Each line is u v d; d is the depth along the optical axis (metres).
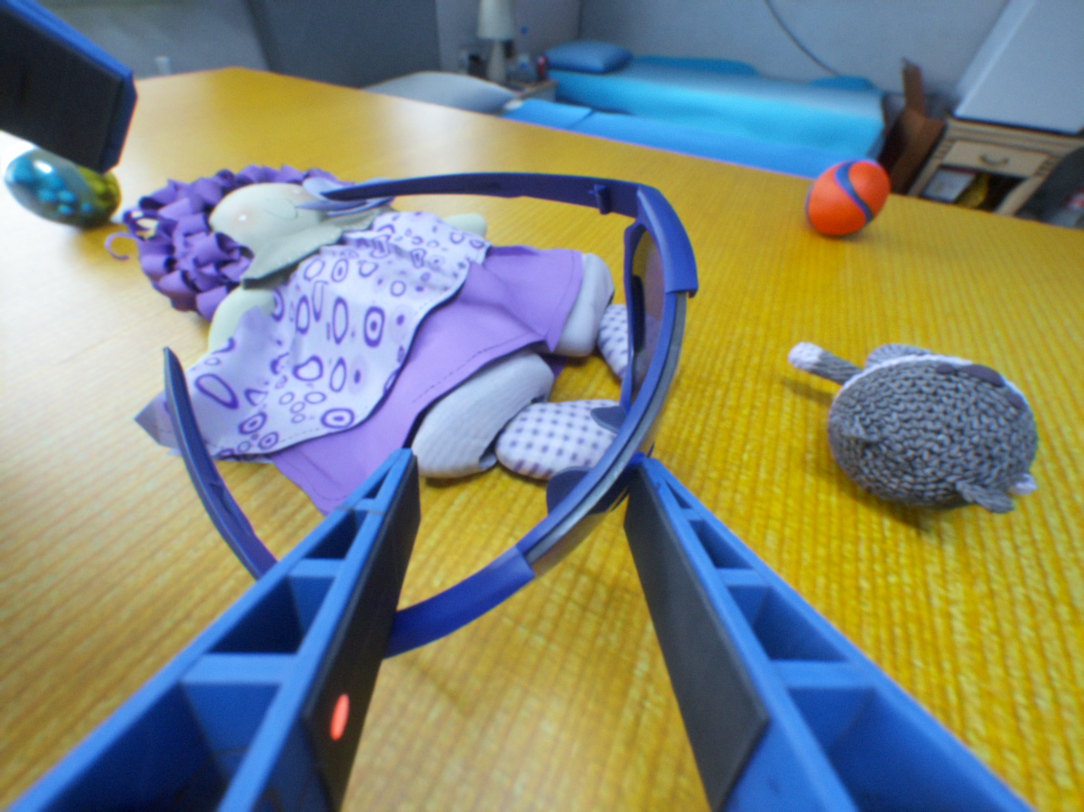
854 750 0.054
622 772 0.136
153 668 0.149
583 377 0.264
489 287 0.220
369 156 0.524
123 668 0.149
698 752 0.063
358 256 0.230
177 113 0.614
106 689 0.145
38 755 0.132
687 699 0.067
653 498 0.086
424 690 0.149
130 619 0.160
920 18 2.262
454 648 0.158
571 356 0.277
